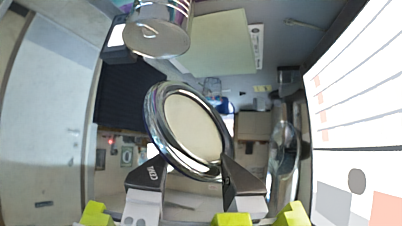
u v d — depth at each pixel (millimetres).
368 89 105
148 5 174
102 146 3605
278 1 230
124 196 3809
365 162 110
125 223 80
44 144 1077
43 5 784
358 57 112
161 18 173
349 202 125
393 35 61
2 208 564
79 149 1455
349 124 140
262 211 96
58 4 838
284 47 369
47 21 970
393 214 59
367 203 95
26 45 832
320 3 204
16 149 806
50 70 1112
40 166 1014
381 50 79
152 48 242
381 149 89
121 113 629
